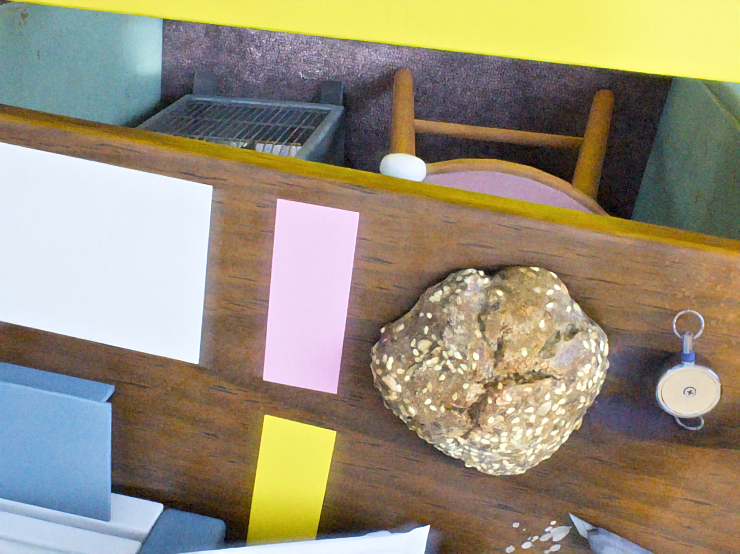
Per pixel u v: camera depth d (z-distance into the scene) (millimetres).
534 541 507
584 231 422
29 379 497
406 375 439
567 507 493
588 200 745
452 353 423
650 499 482
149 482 532
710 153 866
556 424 431
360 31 466
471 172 735
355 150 1217
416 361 437
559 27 450
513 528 505
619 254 423
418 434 456
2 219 465
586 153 943
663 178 1048
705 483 472
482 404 425
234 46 1180
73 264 471
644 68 452
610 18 444
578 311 427
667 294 429
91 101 1009
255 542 539
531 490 492
